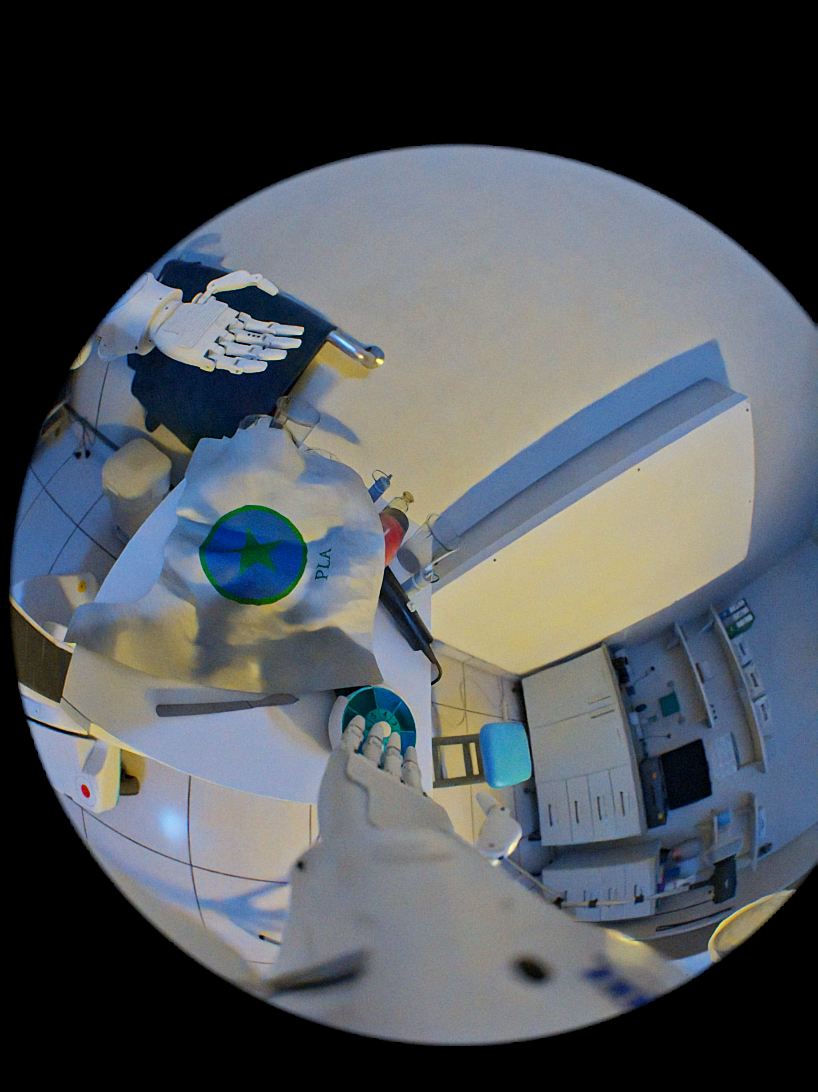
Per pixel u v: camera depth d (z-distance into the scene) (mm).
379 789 114
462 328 451
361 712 282
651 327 366
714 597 1418
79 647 61
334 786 102
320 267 252
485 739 897
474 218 181
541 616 1063
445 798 1152
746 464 470
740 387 395
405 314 410
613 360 481
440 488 826
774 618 1076
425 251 268
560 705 1719
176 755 116
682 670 1555
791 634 917
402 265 296
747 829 561
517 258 282
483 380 565
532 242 234
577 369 521
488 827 126
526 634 1176
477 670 1876
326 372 502
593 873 942
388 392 575
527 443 711
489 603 990
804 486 580
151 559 156
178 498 195
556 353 493
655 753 1428
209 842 349
